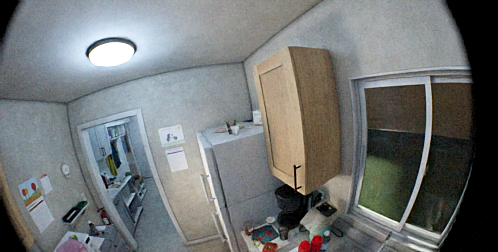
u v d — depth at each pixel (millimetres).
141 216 2423
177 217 1676
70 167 1043
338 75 677
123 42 650
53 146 812
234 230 1034
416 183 274
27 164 342
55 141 862
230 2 603
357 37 489
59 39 306
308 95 644
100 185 1382
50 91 654
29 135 441
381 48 387
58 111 974
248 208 1056
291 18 819
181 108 1654
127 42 675
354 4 417
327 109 691
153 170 1567
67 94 949
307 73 638
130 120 4571
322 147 692
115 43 611
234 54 1488
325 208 735
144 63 1119
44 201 425
